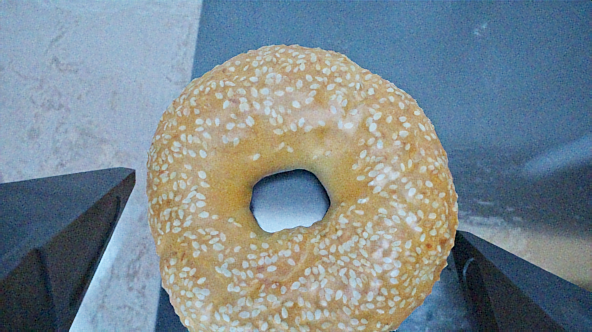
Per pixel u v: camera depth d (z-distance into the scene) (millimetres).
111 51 141
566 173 137
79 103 138
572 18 146
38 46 141
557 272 132
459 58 143
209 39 142
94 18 143
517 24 145
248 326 104
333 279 105
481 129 139
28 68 140
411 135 112
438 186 111
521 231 134
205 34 143
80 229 85
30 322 72
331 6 145
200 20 144
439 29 144
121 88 139
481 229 134
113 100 139
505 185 136
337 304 104
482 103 140
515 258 114
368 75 117
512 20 145
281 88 111
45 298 76
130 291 129
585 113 140
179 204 112
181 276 109
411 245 106
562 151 138
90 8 144
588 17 146
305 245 112
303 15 144
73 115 138
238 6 145
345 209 113
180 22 143
